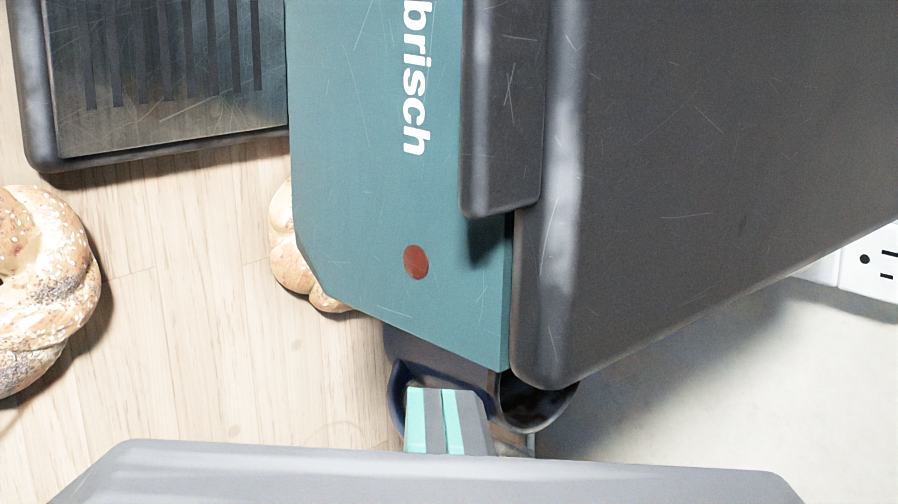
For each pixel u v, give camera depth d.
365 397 0.555
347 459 0.124
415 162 0.211
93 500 0.110
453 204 0.205
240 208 0.461
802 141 0.249
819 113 0.253
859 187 0.286
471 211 0.174
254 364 0.490
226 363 0.477
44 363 0.385
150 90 0.383
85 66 0.361
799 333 0.569
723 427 0.628
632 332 0.209
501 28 0.165
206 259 0.454
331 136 0.231
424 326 0.221
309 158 0.240
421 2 0.198
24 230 0.361
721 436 0.631
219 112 0.408
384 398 0.567
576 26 0.172
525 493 0.119
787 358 0.580
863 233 0.299
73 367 0.418
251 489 0.115
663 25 0.190
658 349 0.650
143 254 0.429
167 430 0.461
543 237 0.186
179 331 0.453
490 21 0.163
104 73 0.368
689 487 0.124
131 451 0.122
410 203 0.215
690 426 0.647
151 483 0.115
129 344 0.435
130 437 0.447
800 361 0.574
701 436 0.643
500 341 0.204
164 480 0.116
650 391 0.665
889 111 0.289
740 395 0.612
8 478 0.408
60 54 0.354
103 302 0.421
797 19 0.231
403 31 0.205
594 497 0.120
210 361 0.470
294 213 0.250
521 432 0.511
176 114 0.394
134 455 0.121
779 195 0.247
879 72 0.276
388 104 0.214
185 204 0.439
